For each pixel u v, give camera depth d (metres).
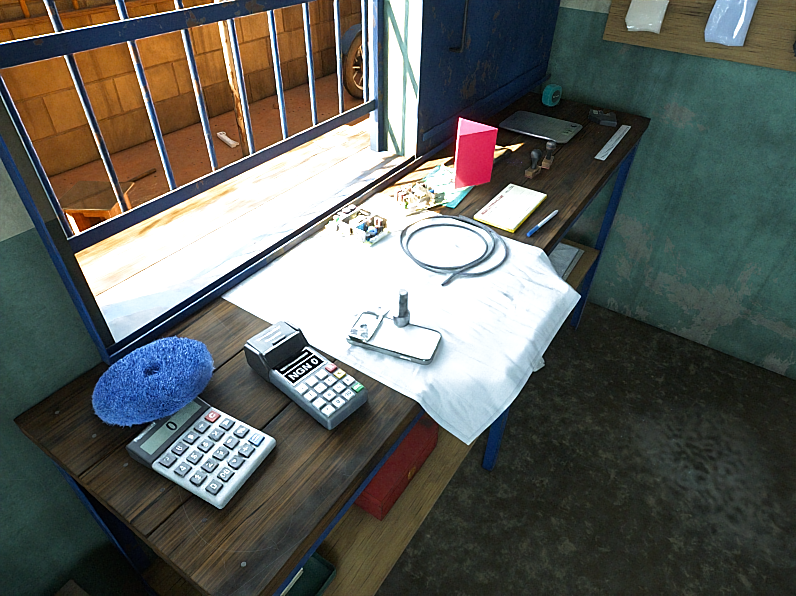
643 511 1.667
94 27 0.739
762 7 1.565
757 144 1.770
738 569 1.535
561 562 1.535
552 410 1.970
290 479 0.672
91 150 3.420
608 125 1.656
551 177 1.365
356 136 1.533
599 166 1.426
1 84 0.677
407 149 1.422
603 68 1.910
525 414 1.951
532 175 1.350
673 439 1.884
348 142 1.498
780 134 1.719
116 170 3.373
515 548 1.563
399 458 1.211
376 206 1.219
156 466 0.662
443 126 1.444
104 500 0.644
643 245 2.184
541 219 1.198
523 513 1.649
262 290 0.967
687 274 2.145
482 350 0.859
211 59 3.910
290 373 0.771
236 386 0.789
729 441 1.885
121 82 3.418
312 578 1.083
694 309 2.209
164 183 3.257
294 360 0.791
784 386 2.099
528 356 0.860
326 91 4.676
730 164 1.847
